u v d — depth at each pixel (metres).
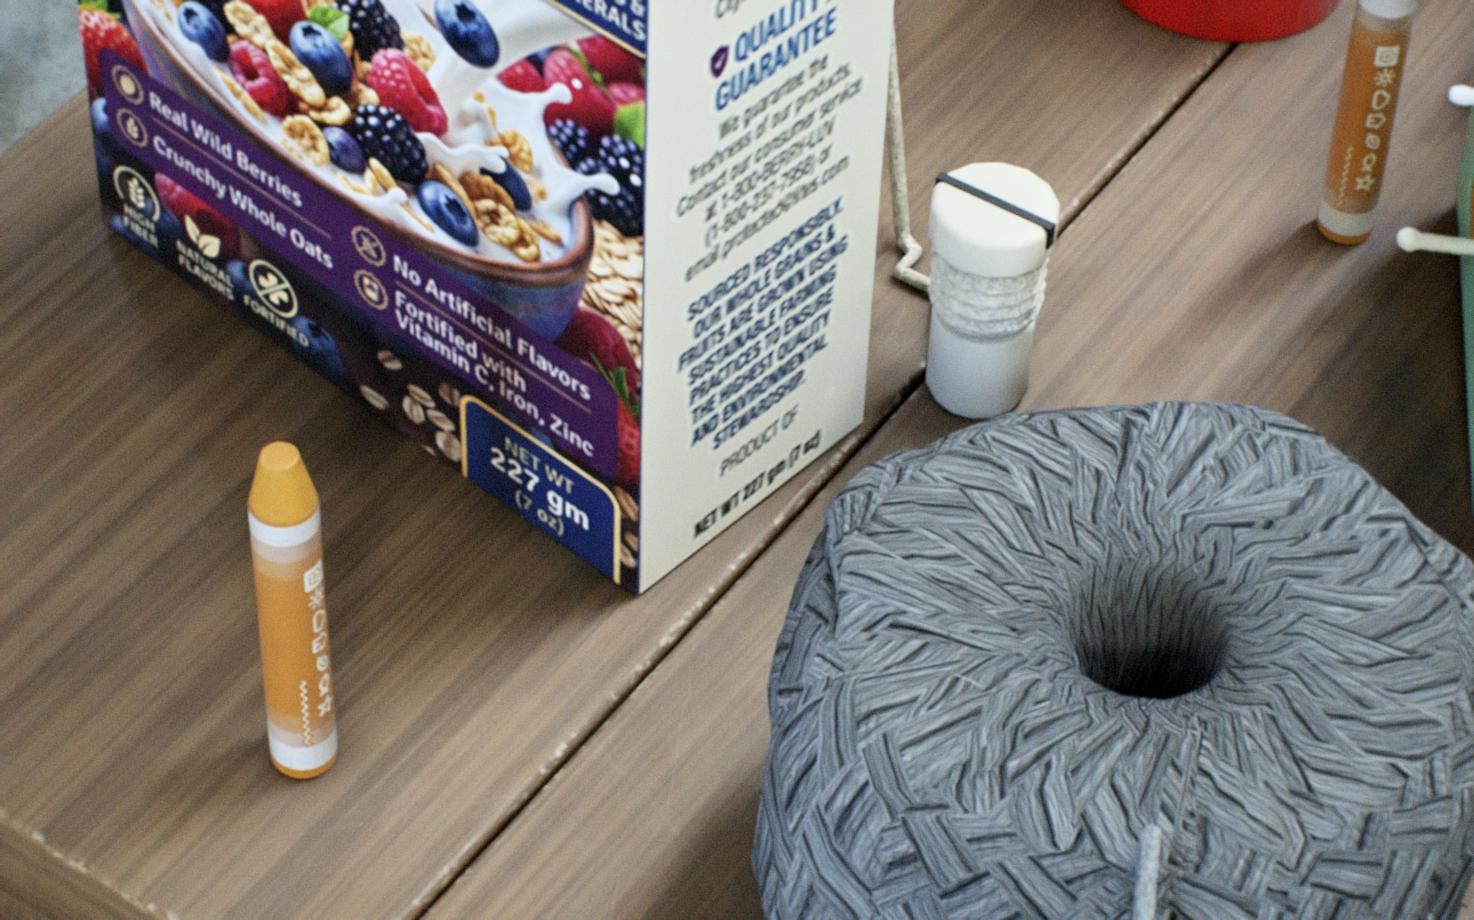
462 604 0.641
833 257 0.634
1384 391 0.685
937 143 0.731
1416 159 0.732
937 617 0.547
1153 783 0.528
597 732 0.623
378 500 0.658
